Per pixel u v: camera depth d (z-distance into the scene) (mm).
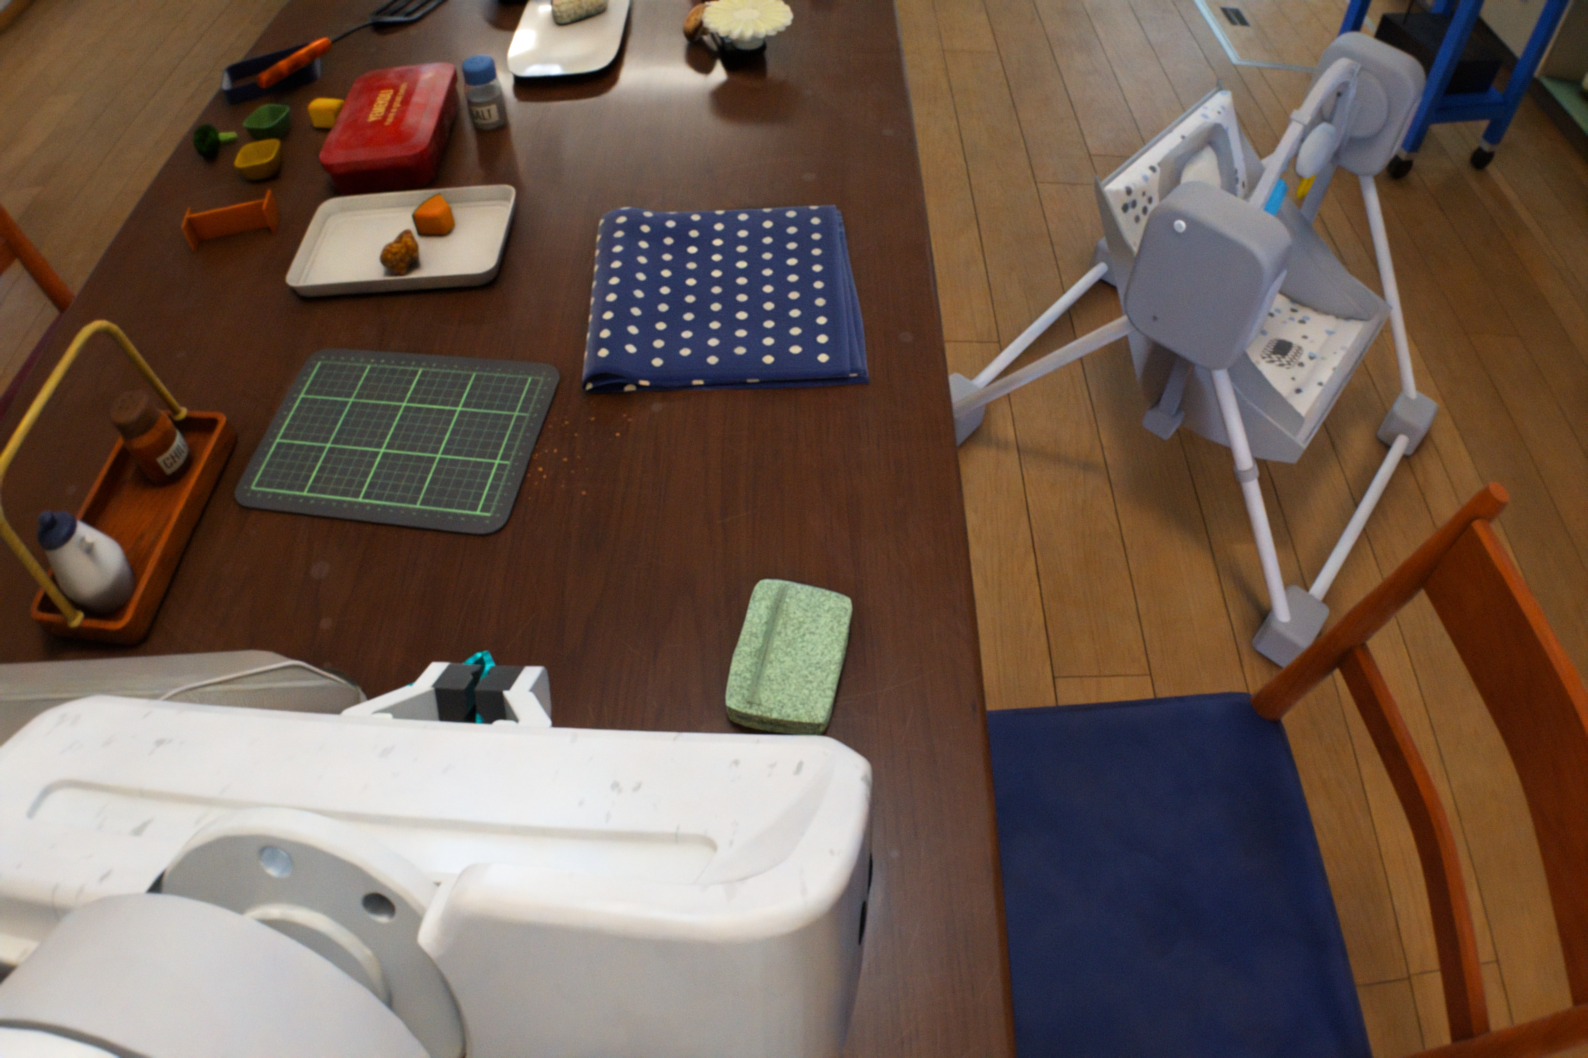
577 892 146
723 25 1075
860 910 178
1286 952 805
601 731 212
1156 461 1754
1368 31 2861
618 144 1028
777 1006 150
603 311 838
